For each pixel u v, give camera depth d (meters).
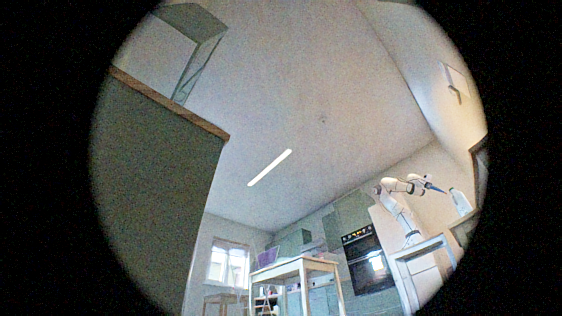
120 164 0.291
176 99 1.054
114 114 0.328
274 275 1.511
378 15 1.342
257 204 3.965
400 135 2.819
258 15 1.614
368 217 2.660
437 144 2.847
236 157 2.923
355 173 3.425
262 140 2.712
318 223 4.086
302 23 1.691
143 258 0.239
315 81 2.133
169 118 0.436
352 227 2.791
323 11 1.619
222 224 4.177
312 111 2.420
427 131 2.791
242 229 4.479
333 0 1.549
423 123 2.669
